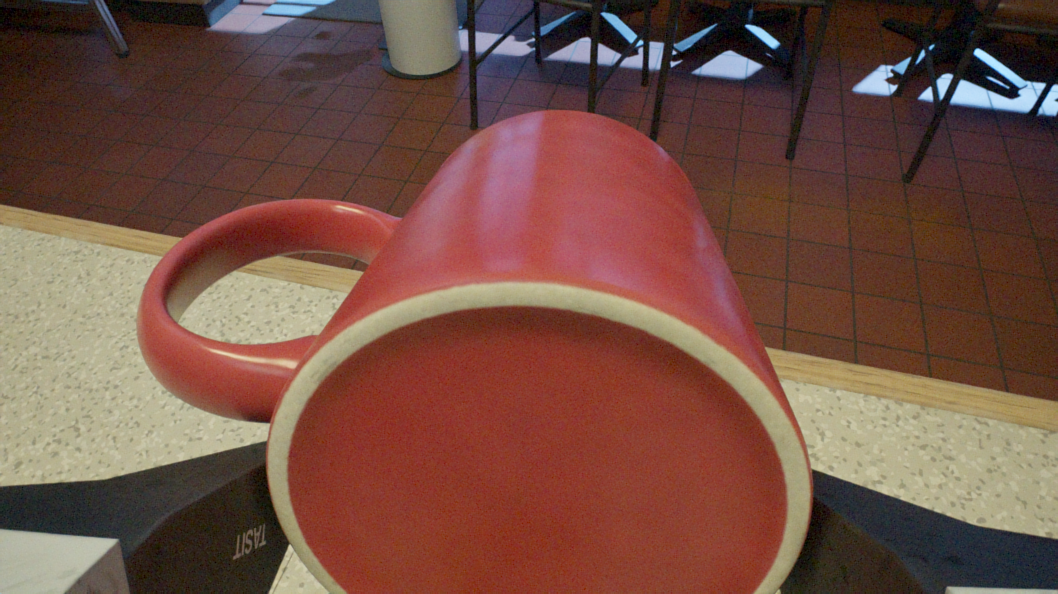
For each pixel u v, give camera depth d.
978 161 1.782
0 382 0.327
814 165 1.807
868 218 1.656
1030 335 1.389
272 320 0.344
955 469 0.267
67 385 0.323
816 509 0.091
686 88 2.098
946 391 0.291
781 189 1.748
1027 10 1.394
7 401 0.319
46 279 0.375
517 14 2.509
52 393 0.320
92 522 0.072
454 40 2.197
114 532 0.070
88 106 2.262
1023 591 0.060
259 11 2.677
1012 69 2.081
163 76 2.366
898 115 1.942
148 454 0.294
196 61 2.425
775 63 2.171
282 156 1.982
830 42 2.245
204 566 0.082
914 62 1.907
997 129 1.873
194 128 2.119
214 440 0.297
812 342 1.412
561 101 2.088
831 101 2.008
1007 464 0.267
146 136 2.107
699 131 1.940
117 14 2.763
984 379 1.324
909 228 1.624
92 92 2.326
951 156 1.802
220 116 2.157
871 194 1.716
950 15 2.336
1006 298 1.460
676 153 1.876
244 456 0.103
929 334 1.407
